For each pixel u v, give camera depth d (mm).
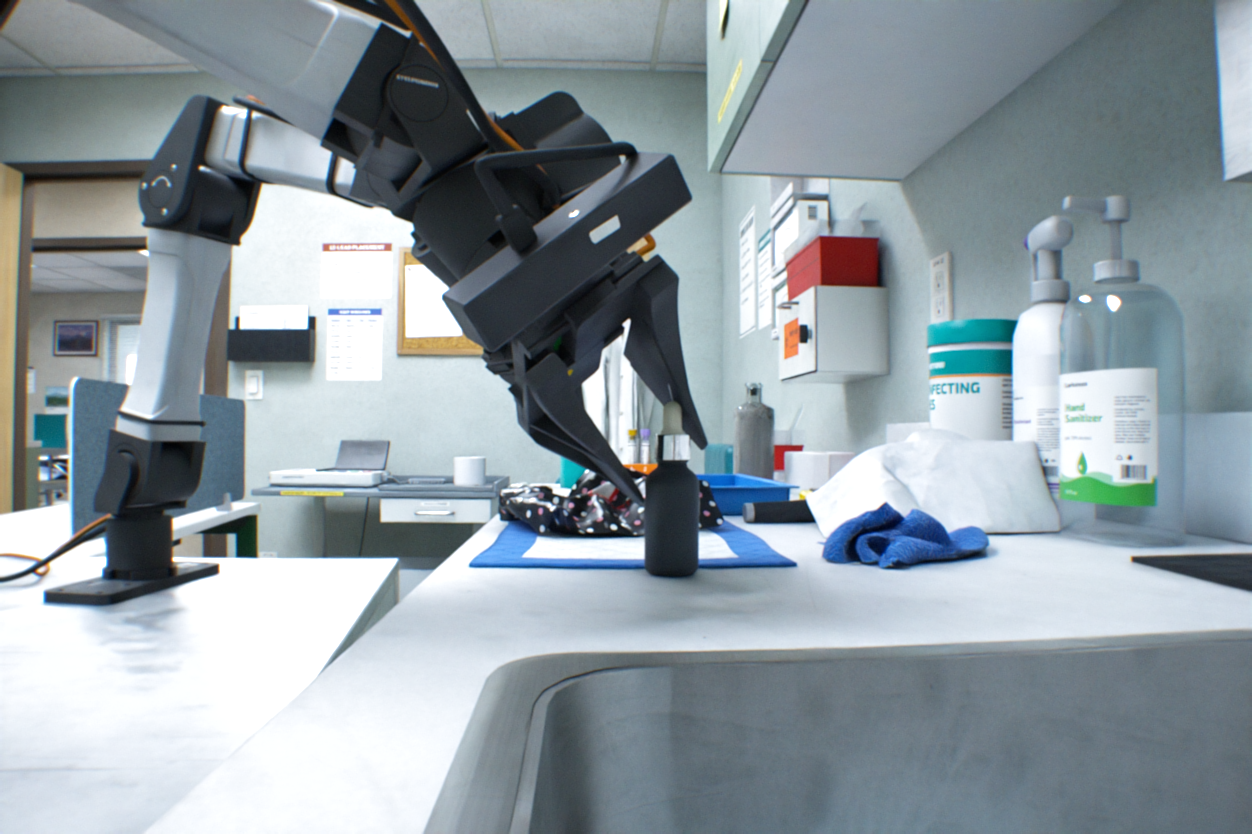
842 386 1771
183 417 787
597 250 390
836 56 944
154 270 767
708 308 3381
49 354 8536
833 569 519
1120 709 303
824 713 297
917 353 1356
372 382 3306
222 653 566
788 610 398
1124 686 303
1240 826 301
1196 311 695
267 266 3291
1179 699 304
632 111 3379
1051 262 756
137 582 765
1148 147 755
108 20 2809
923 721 298
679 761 293
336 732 226
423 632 348
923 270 1327
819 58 951
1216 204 667
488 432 3326
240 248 3286
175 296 760
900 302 1431
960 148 1178
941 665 301
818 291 1480
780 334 1748
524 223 379
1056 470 718
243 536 2722
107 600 704
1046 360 726
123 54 3082
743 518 799
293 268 3297
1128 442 597
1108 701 303
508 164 368
